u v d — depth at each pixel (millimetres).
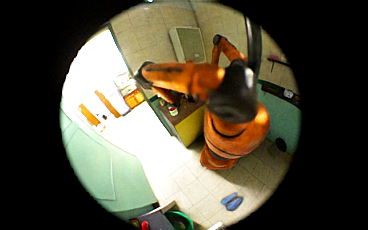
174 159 1149
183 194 698
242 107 93
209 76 114
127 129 2205
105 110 4188
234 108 103
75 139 257
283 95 321
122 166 704
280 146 502
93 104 3345
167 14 388
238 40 472
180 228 282
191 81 136
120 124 2651
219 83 114
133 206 326
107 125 3165
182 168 1003
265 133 175
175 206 573
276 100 487
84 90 1599
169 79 165
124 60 512
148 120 2211
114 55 1663
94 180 230
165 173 992
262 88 494
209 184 723
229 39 544
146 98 875
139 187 647
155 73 179
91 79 1669
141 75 215
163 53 698
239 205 352
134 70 626
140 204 409
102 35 456
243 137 210
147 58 636
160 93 372
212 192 628
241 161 785
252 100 80
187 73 132
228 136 240
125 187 474
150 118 2259
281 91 362
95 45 548
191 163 1029
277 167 403
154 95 915
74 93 1229
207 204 518
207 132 378
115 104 2540
